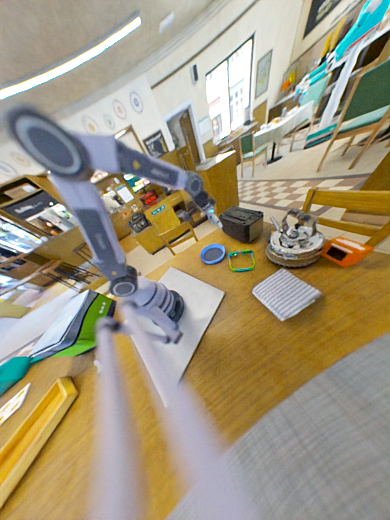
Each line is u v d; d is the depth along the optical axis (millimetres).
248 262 669
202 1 2836
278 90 4365
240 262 691
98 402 520
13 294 4377
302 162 2669
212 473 61
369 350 780
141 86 3116
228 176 1955
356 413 684
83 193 245
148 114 3366
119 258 347
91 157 227
